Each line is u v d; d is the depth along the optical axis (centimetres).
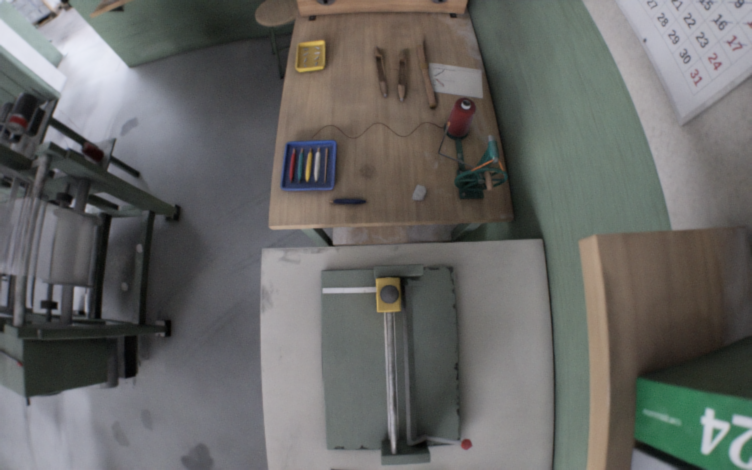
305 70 105.9
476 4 106.7
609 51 42.8
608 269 20.6
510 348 68.4
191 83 194.8
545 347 68.3
